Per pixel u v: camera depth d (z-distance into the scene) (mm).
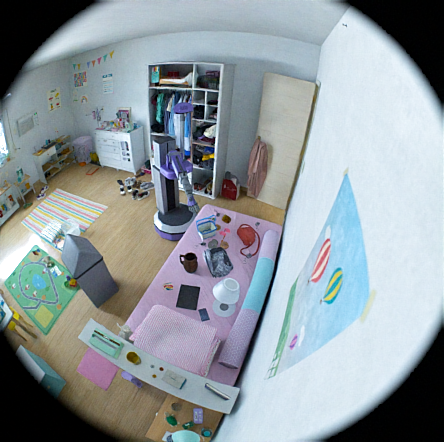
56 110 3676
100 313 2067
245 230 2301
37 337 1589
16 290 1938
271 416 371
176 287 1860
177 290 1838
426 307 123
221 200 3742
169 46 2736
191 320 1380
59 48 1571
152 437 831
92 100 3818
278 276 1637
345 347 258
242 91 2930
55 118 3750
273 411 383
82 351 1667
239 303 1786
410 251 187
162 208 2955
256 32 2189
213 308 1718
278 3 779
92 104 3884
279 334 791
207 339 1307
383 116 321
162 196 2822
